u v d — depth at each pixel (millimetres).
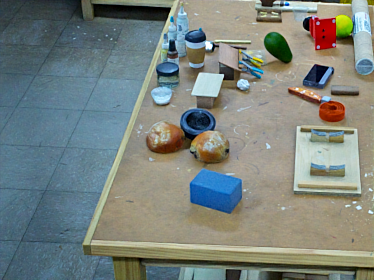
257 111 2380
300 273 2499
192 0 3010
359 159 2198
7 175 3334
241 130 2291
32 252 2957
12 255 2939
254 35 2794
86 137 3591
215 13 2926
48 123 3670
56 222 3102
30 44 4291
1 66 4081
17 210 3151
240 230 1928
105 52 4259
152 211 1972
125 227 1918
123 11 4683
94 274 2876
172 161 2150
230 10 2953
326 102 2392
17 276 2851
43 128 3635
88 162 3436
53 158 3448
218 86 2391
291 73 2582
